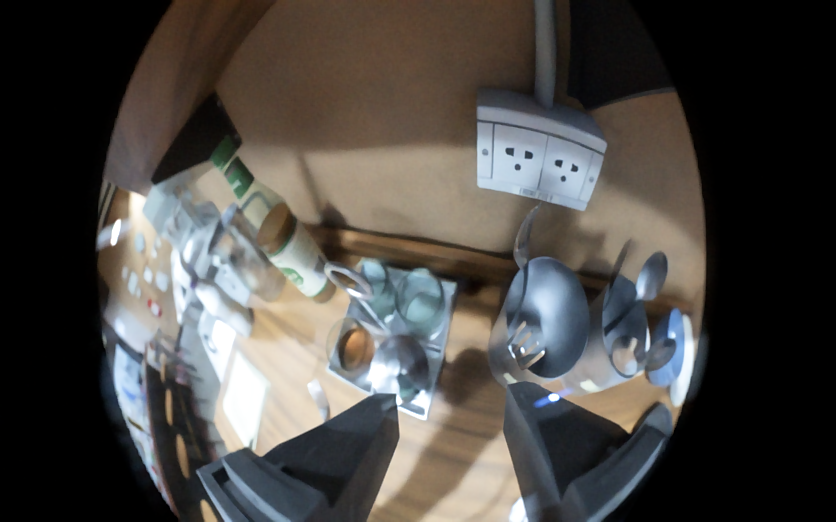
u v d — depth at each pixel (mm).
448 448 215
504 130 129
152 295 1339
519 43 97
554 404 56
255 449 249
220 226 314
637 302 106
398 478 207
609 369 102
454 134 189
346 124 222
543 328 241
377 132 219
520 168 147
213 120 221
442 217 289
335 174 298
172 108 70
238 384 323
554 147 116
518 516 124
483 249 305
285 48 149
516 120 118
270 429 270
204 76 104
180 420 855
